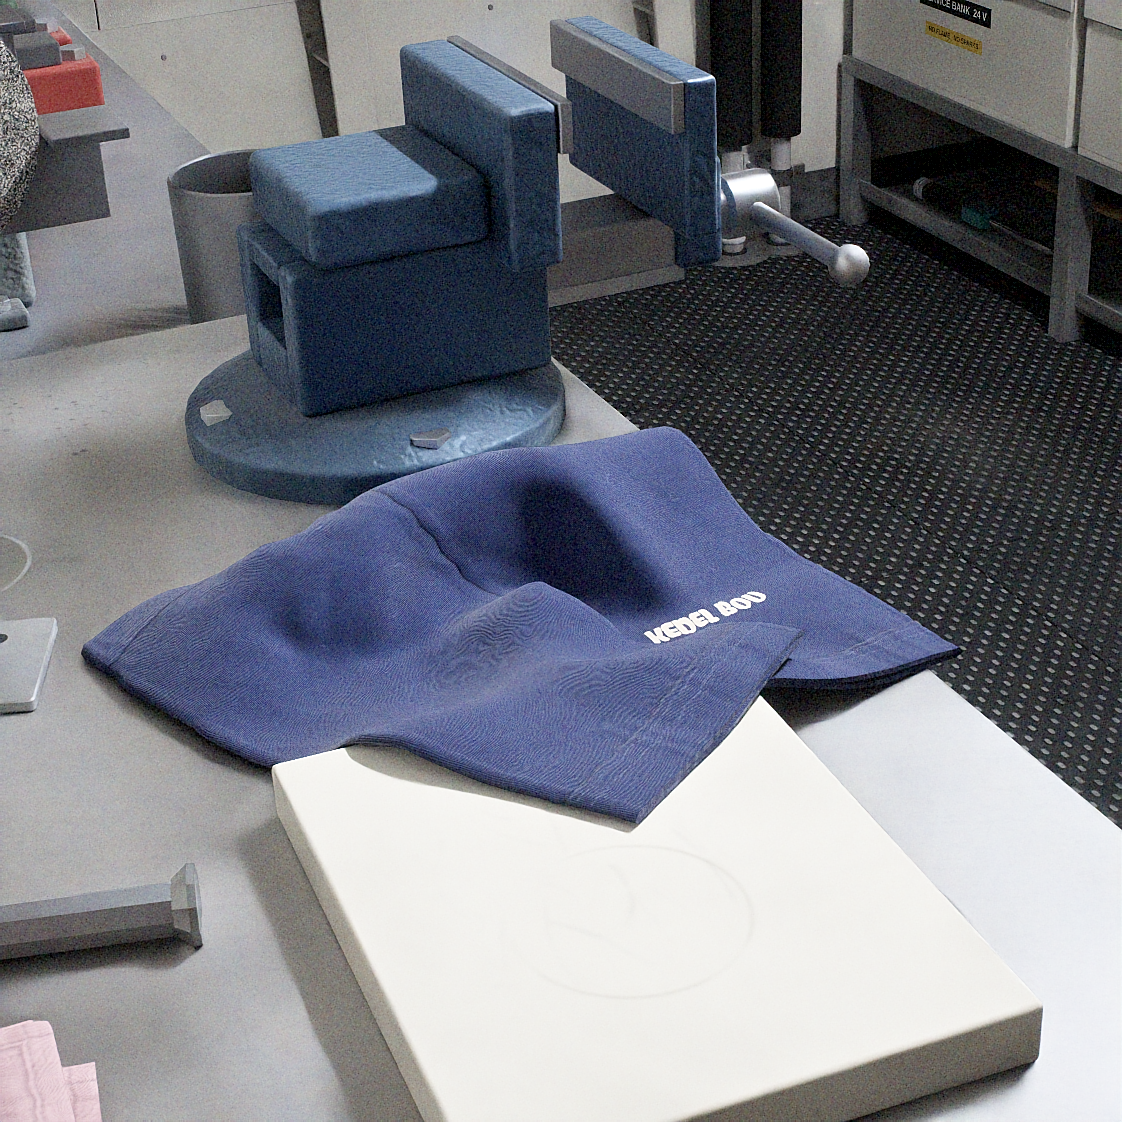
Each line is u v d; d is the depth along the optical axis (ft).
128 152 4.952
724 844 2.120
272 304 3.154
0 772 2.417
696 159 3.023
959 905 2.125
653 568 2.630
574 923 2.020
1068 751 7.741
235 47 10.942
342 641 2.554
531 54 11.550
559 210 2.971
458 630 2.592
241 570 2.602
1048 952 2.055
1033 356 10.924
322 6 10.737
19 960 2.116
